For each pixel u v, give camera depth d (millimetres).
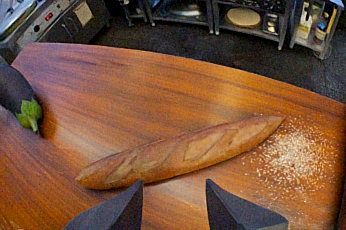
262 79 327
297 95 300
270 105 301
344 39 1354
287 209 220
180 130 310
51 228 256
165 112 330
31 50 559
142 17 1755
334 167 226
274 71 1309
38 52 532
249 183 251
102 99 368
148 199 266
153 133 315
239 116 303
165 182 275
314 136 260
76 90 396
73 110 370
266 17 1463
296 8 1312
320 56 1242
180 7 1623
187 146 258
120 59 413
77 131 344
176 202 258
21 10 970
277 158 259
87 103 371
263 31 1382
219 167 271
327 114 270
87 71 418
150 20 1730
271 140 274
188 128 309
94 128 340
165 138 308
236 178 259
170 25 1745
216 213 105
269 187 242
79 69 428
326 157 238
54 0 1150
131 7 2072
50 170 314
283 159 256
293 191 230
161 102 340
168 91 349
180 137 274
